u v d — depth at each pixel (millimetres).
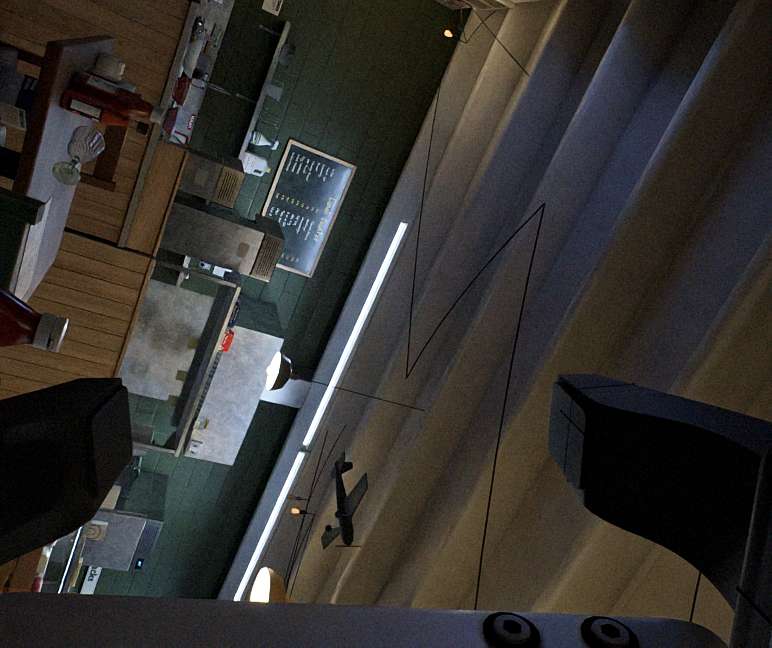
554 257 3922
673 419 103
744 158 2872
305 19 5728
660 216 3031
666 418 104
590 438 115
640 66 3562
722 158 2960
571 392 124
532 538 3415
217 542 7890
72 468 107
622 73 3562
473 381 4176
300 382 6761
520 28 4941
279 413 7342
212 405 6130
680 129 2885
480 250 4713
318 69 5926
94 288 3545
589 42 4262
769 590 65
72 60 1400
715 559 98
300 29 5752
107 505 4341
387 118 6263
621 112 3645
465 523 3564
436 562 3653
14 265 1049
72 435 106
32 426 100
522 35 4963
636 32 3488
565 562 2737
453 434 4311
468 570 3702
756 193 2760
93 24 3053
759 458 88
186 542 7773
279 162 6186
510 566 3511
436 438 4302
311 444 6124
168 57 3186
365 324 5733
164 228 3504
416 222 5418
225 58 5701
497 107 5144
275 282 6679
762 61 2820
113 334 3682
